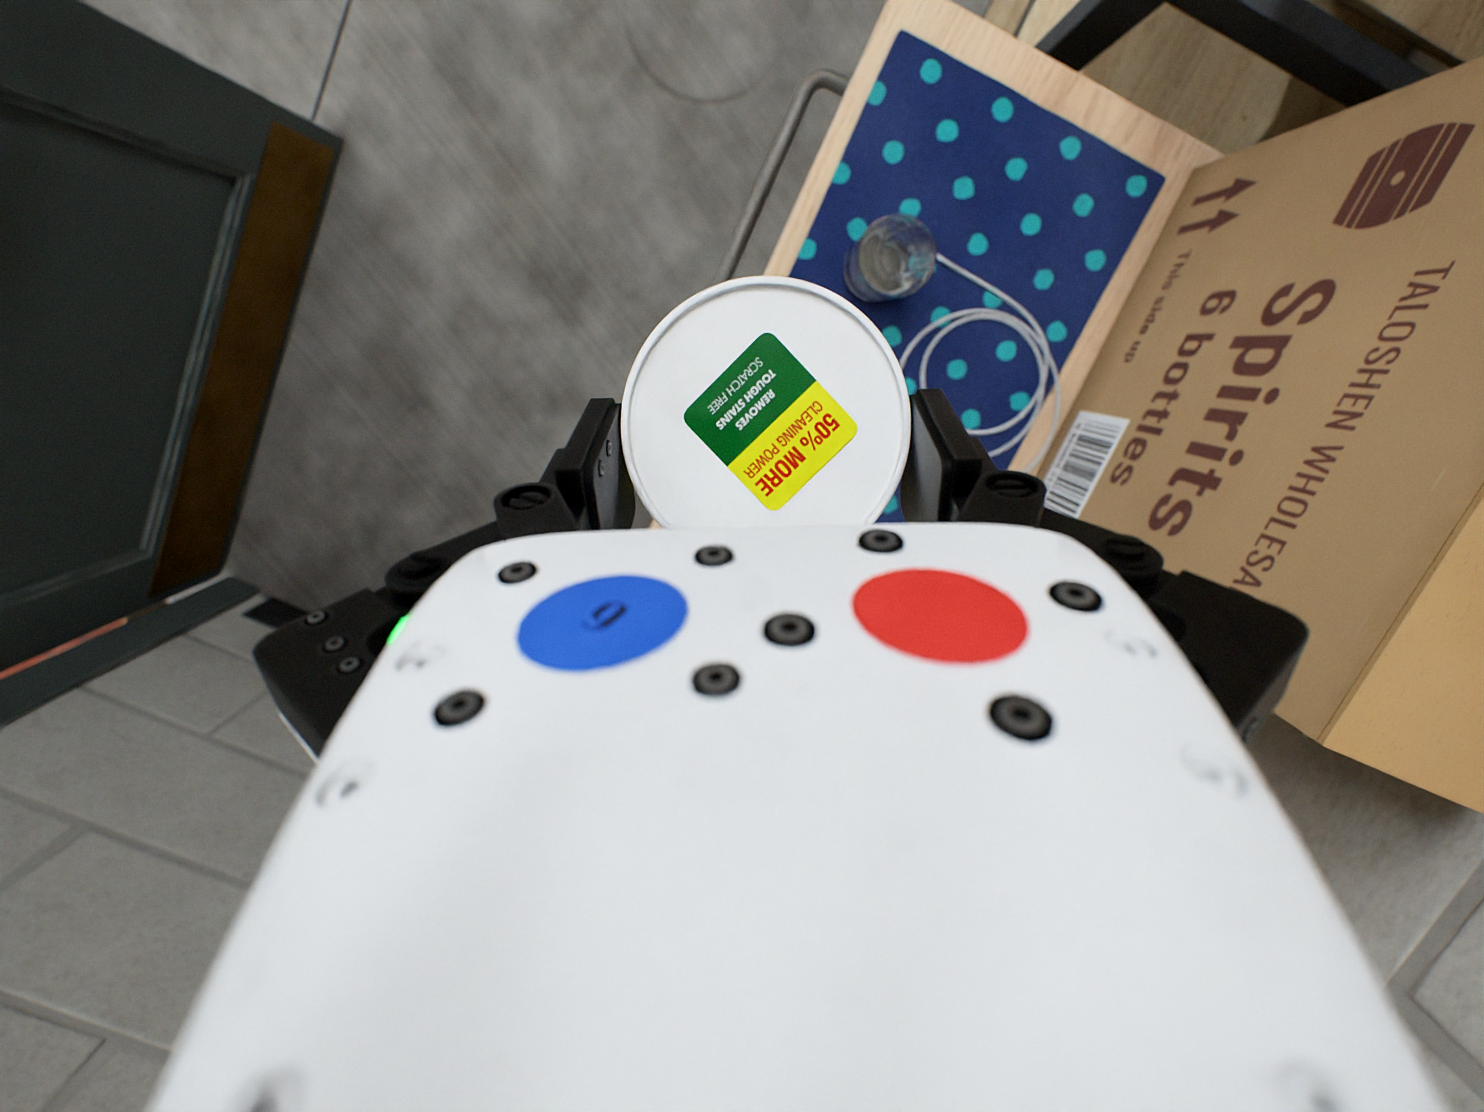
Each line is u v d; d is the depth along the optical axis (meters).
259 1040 0.052
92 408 1.110
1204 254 0.541
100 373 1.099
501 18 1.379
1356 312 0.384
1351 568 0.329
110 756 1.089
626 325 1.502
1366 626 0.312
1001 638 0.084
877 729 0.071
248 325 1.357
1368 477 0.339
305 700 0.104
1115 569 0.121
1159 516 0.472
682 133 1.425
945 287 0.623
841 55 1.398
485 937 0.055
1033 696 0.076
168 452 1.297
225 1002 0.055
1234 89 0.916
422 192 1.443
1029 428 0.646
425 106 1.410
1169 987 0.051
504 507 0.134
